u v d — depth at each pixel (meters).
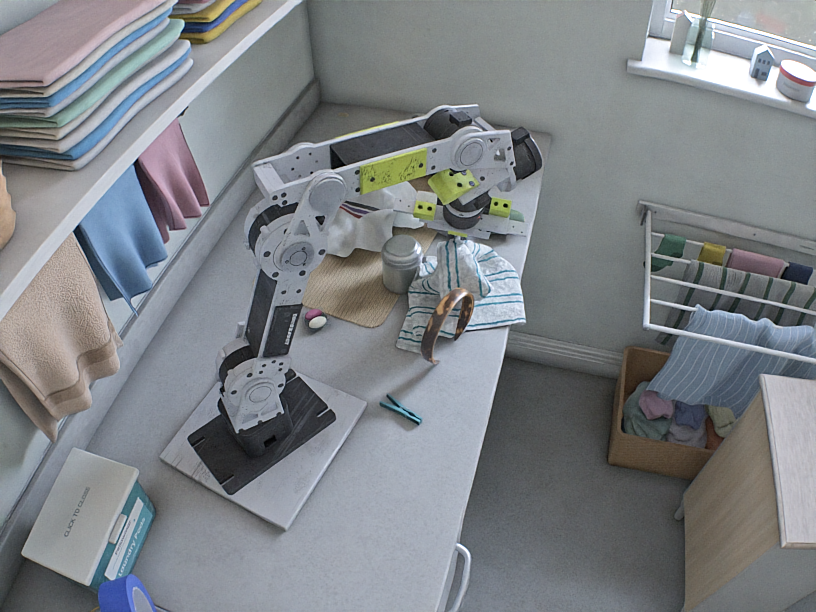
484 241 1.266
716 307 1.522
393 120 1.573
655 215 1.610
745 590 1.267
